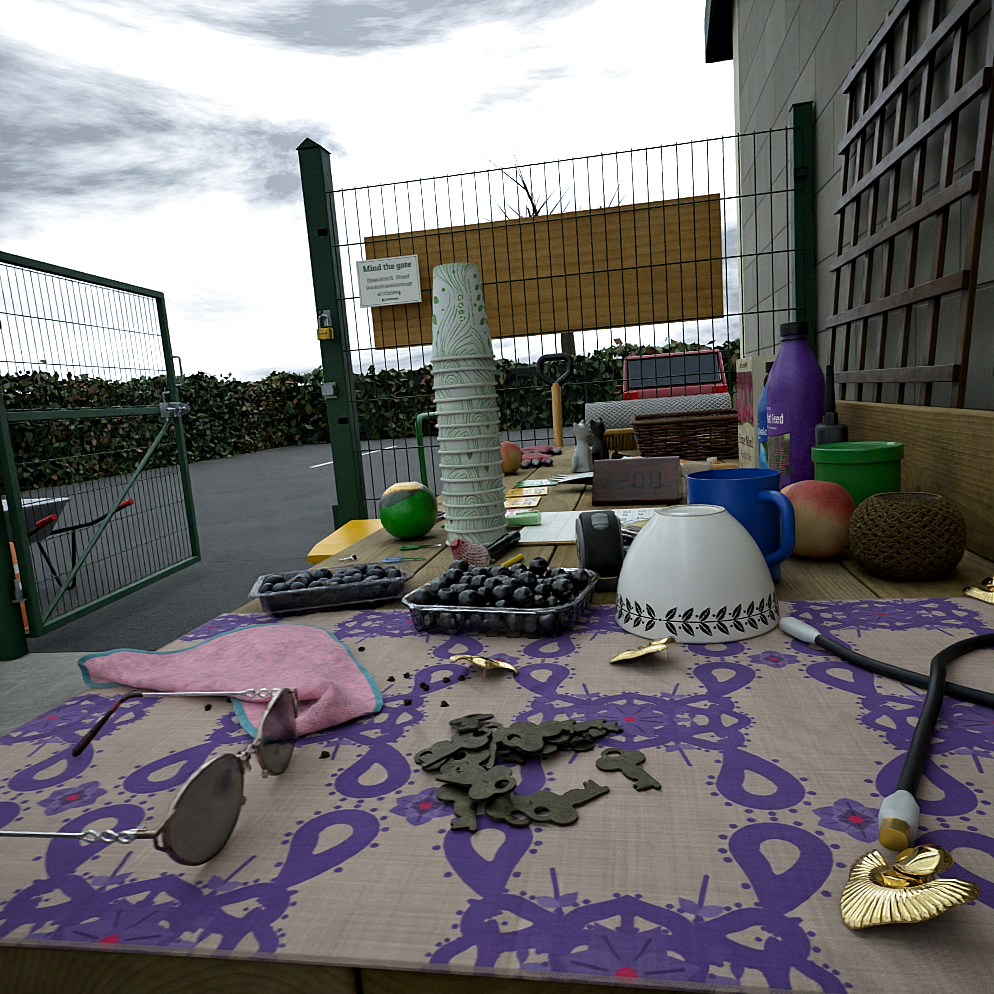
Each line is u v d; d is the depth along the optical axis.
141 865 0.299
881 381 1.622
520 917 0.252
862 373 1.758
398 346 2.765
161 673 0.498
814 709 0.390
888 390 1.841
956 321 1.441
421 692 0.452
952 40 1.411
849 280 1.932
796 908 0.247
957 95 1.284
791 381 0.987
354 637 0.570
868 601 0.562
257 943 0.250
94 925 0.266
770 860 0.272
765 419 1.148
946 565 0.595
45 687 2.907
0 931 0.267
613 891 0.261
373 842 0.301
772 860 0.272
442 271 0.853
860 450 0.718
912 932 0.233
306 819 0.322
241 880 0.284
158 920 0.266
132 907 0.274
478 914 0.255
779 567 0.638
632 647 0.501
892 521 0.599
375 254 2.778
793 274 2.518
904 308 1.531
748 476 0.678
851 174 2.062
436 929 0.249
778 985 0.217
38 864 0.306
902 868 0.246
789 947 0.230
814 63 2.403
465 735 0.370
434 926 0.251
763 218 3.405
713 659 0.469
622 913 0.250
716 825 0.295
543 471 1.681
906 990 0.212
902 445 0.728
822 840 0.281
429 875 0.278
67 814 0.343
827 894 0.252
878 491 0.724
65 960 0.260
